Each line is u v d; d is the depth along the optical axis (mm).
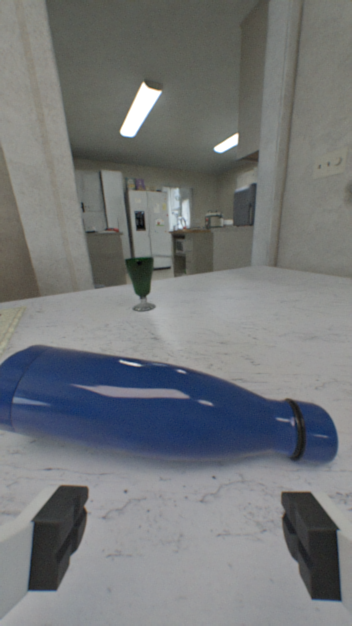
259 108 1319
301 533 61
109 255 2629
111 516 129
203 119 2980
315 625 91
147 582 104
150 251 4788
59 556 59
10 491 144
